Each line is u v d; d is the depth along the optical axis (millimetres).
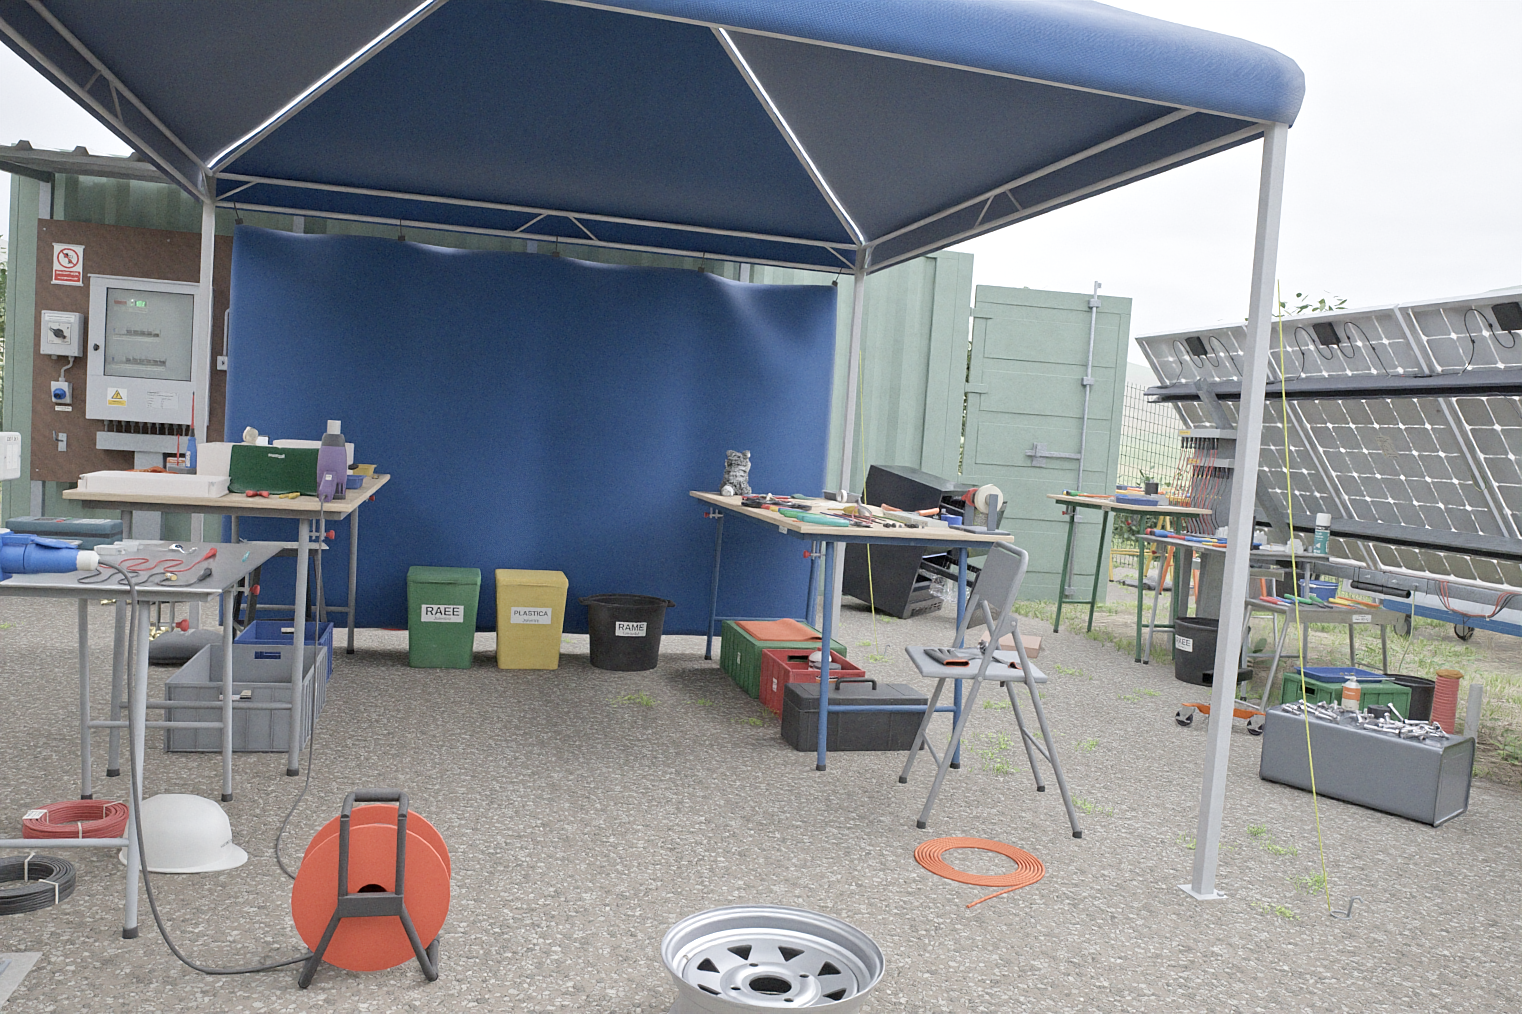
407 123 4555
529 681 4621
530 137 4668
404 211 4978
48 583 2103
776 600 5544
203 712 3352
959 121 3804
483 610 5176
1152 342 6714
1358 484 5890
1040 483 8101
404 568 5091
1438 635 7747
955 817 3265
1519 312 4332
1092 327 8005
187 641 4480
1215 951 2456
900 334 7813
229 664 2902
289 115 4440
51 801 2858
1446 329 4726
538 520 5238
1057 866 2921
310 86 4344
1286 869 2998
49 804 2724
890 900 2631
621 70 4383
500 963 2188
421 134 4614
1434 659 6808
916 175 4426
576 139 4696
